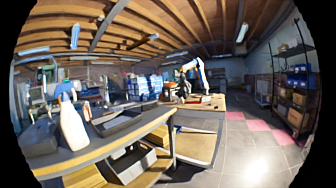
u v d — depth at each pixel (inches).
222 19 75.00
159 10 68.17
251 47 136.89
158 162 26.85
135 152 32.15
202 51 220.19
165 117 22.60
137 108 29.19
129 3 47.94
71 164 4.76
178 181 24.01
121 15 65.15
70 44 67.97
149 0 52.36
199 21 87.71
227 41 126.50
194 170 28.52
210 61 291.62
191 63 34.90
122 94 275.07
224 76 268.60
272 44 54.16
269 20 36.77
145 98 40.13
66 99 7.45
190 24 96.37
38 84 63.37
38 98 37.80
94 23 61.28
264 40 69.80
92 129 14.06
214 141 37.09
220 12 62.97
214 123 67.65
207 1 50.94
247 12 46.54
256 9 34.77
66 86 7.61
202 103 29.43
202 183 20.78
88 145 9.02
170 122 26.51
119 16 64.46
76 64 146.68
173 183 23.26
